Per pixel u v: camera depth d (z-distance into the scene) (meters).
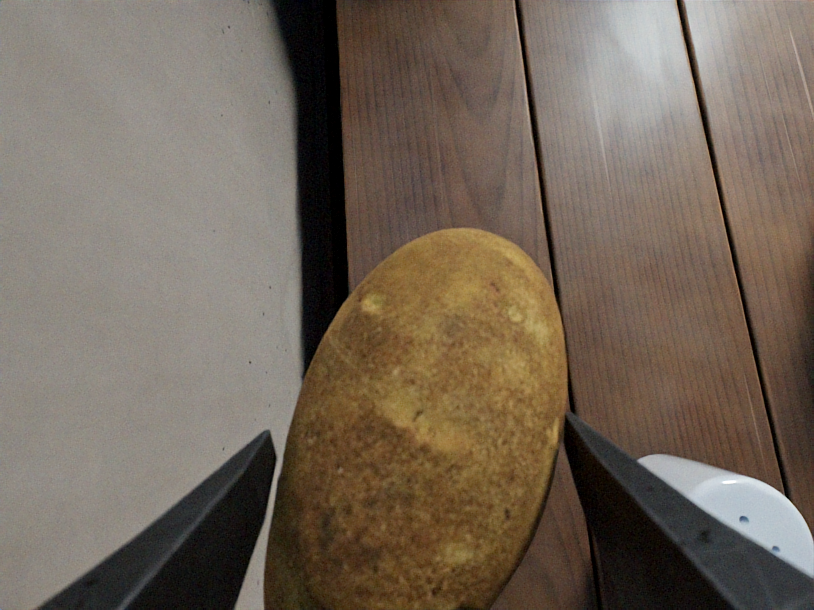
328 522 0.095
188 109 0.265
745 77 0.390
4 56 0.149
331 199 0.587
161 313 0.222
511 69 0.409
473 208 0.386
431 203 0.390
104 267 0.186
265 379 0.350
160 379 0.217
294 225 0.461
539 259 0.373
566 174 0.386
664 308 0.358
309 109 0.568
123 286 0.196
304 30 0.576
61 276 0.164
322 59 0.618
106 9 0.201
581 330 0.360
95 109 0.188
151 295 0.215
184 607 0.080
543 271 0.371
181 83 0.260
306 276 0.491
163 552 0.077
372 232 0.389
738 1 0.404
